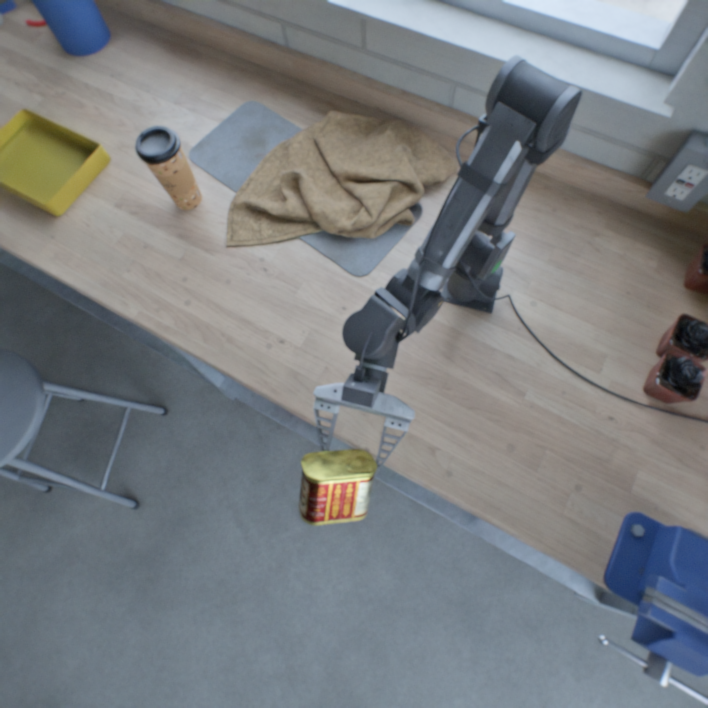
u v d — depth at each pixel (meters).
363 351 0.584
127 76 1.139
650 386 0.778
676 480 0.757
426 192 0.977
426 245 0.599
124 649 1.501
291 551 1.582
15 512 1.667
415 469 0.783
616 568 0.704
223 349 0.874
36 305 1.961
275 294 0.910
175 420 1.760
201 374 1.505
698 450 0.772
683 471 0.761
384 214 0.921
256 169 1.011
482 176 0.541
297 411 0.827
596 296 0.877
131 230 0.978
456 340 0.859
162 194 1.007
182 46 1.167
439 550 1.562
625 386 0.815
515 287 0.892
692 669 0.602
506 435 0.795
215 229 0.969
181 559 1.588
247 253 0.945
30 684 1.478
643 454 0.774
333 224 0.917
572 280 0.891
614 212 0.940
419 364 0.847
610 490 0.756
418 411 0.817
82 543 1.620
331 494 0.626
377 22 0.872
